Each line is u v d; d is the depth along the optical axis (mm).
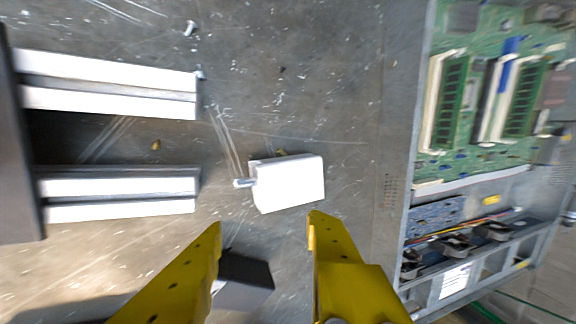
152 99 118
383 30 198
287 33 170
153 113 120
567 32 283
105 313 188
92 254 169
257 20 160
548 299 1280
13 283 156
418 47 172
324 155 218
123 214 131
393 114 210
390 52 199
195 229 193
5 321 162
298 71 182
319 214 103
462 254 303
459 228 335
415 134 195
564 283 1173
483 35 233
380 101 222
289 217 226
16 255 152
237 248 215
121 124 150
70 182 117
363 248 285
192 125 166
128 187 127
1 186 103
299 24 171
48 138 139
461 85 204
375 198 261
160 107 121
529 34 258
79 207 122
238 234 211
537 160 361
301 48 177
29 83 104
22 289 160
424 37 166
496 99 274
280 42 170
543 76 242
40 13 121
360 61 200
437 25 208
